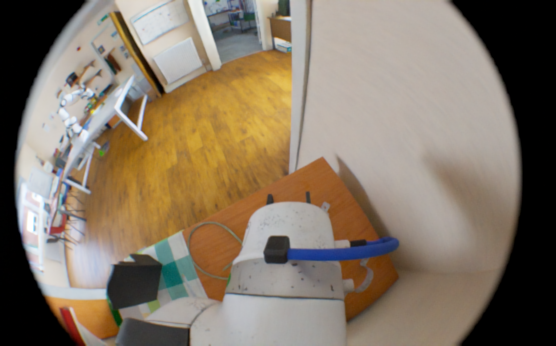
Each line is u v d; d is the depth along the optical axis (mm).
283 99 1600
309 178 411
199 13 1169
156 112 1897
